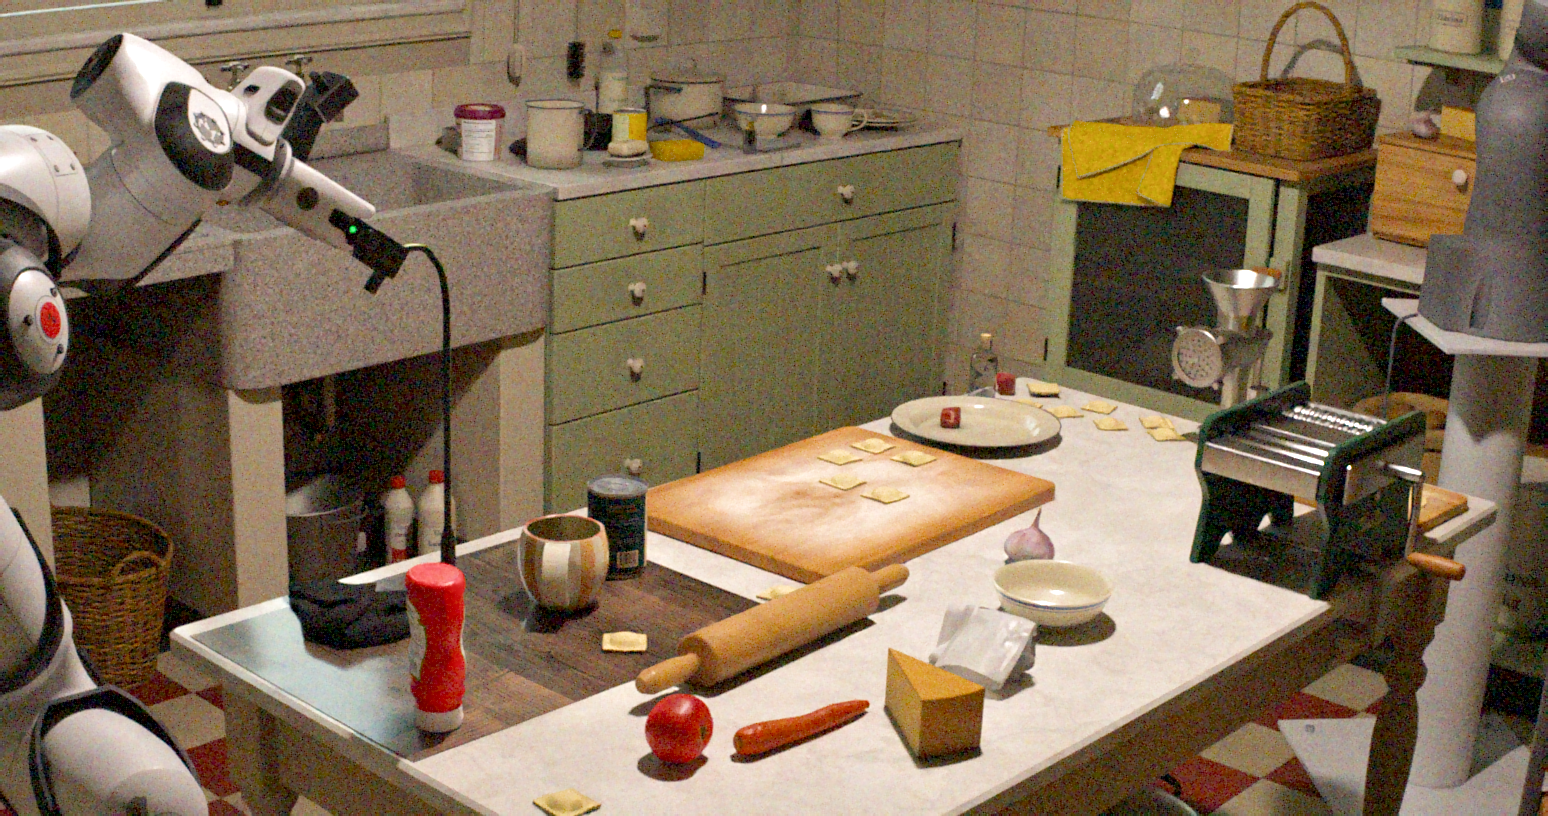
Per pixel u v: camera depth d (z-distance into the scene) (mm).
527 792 1767
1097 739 1926
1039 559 2326
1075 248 4449
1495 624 3492
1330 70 4439
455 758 1823
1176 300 4300
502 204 4012
